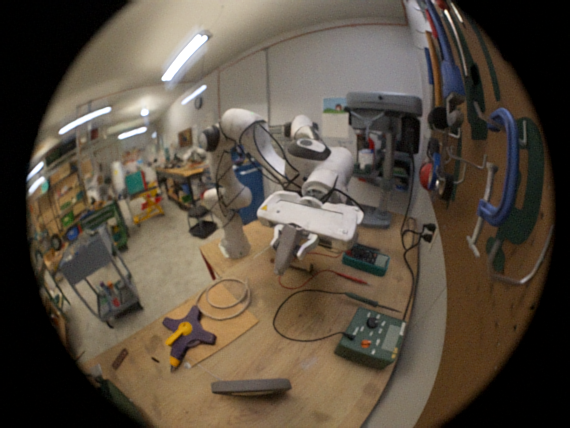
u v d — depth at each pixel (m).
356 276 0.546
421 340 0.224
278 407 0.180
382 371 0.232
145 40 0.572
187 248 2.113
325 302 0.463
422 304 0.342
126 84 1.233
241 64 1.857
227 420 0.126
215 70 2.183
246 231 1.183
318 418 0.147
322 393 0.211
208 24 0.822
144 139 5.018
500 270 0.067
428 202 0.705
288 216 0.331
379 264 0.533
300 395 0.211
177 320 0.349
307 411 0.168
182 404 0.129
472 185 0.186
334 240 0.280
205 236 2.394
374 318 0.308
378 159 1.463
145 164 5.408
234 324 0.390
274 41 1.436
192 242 2.246
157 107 3.319
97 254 0.702
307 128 0.731
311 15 0.897
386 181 0.747
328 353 0.312
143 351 0.228
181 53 0.943
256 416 0.152
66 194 1.492
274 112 1.923
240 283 0.539
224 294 0.487
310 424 0.133
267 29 1.180
